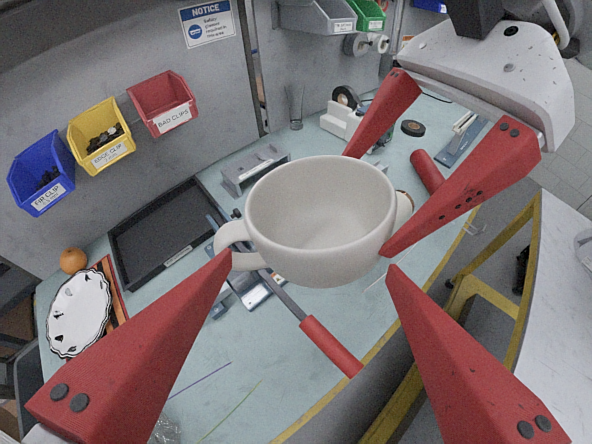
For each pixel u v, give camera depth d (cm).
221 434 26.8
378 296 40.6
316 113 81.0
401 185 57.5
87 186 40.8
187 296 7.5
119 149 32.5
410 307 9.0
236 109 58.6
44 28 19.5
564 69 5.6
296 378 32.6
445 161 62.2
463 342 6.1
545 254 46.0
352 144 18.7
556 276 41.9
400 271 11.3
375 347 111.8
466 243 147.5
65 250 39.9
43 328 34.1
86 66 28.1
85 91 30.5
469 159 9.6
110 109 35.3
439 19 92.2
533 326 35.8
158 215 53.3
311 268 12.6
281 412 29.4
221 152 64.1
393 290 11.1
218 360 34.2
